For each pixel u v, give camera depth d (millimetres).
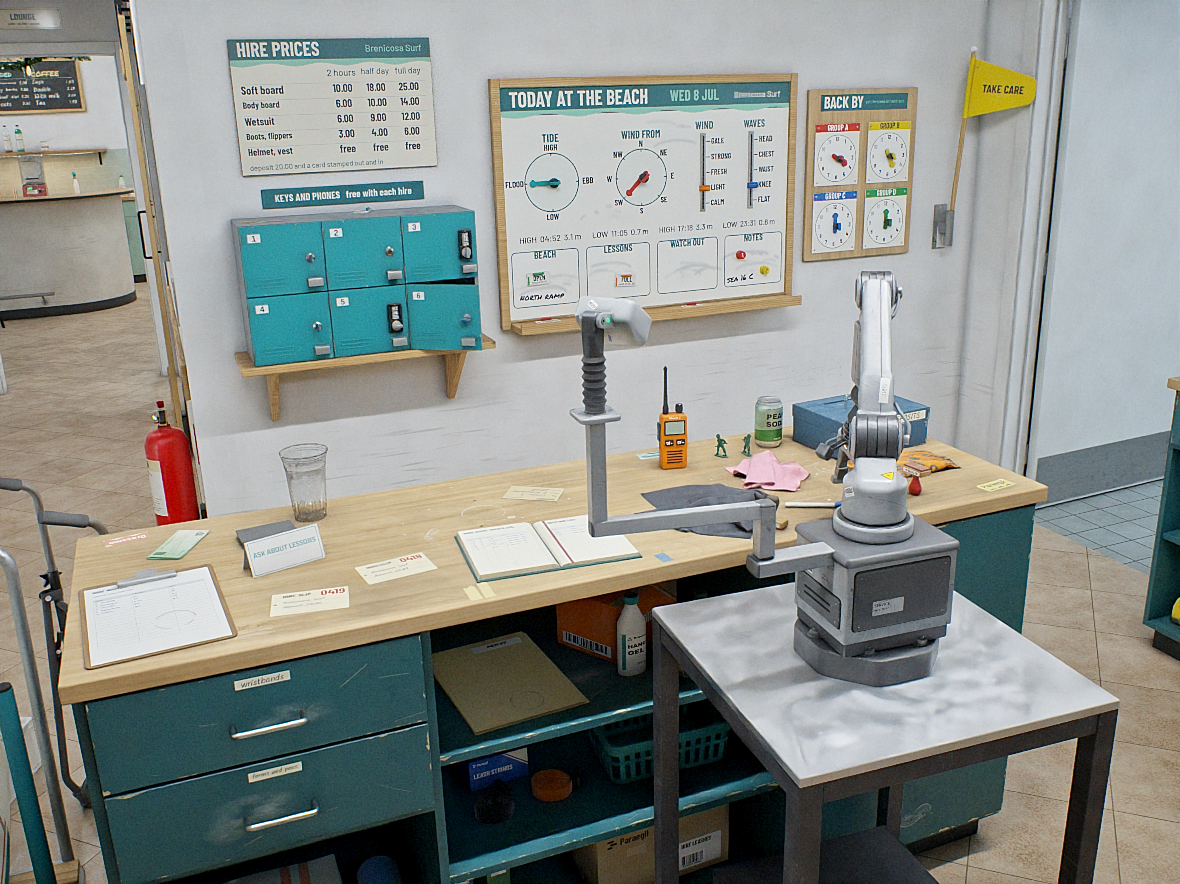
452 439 3792
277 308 3192
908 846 2492
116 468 5395
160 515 3660
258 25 3190
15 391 6959
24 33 6404
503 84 3488
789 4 3835
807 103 3965
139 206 6897
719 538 2031
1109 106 4099
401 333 3359
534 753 2336
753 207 3980
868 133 4083
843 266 4230
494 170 3561
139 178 6853
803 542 1710
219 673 1657
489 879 2186
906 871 1999
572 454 3992
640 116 3712
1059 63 4001
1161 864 2448
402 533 2096
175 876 1742
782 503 2196
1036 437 4421
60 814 2203
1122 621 3573
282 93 3256
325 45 3265
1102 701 1587
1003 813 2643
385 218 3243
